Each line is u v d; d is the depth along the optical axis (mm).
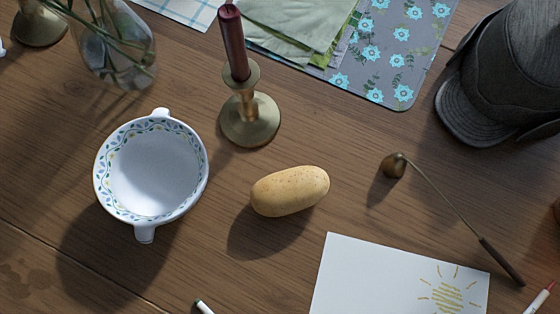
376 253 529
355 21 636
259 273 523
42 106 601
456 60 617
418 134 580
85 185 562
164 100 602
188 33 638
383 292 514
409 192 554
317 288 515
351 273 521
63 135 586
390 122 586
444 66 614
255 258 529
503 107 543
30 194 559
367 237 536
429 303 509
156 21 645
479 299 509
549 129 550
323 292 514
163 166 559
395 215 544
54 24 630
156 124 523
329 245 532
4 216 550
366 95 598
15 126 591
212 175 565
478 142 564
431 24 635
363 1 647
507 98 530
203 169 498
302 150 575
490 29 543
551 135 573
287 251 531
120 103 601
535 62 491
